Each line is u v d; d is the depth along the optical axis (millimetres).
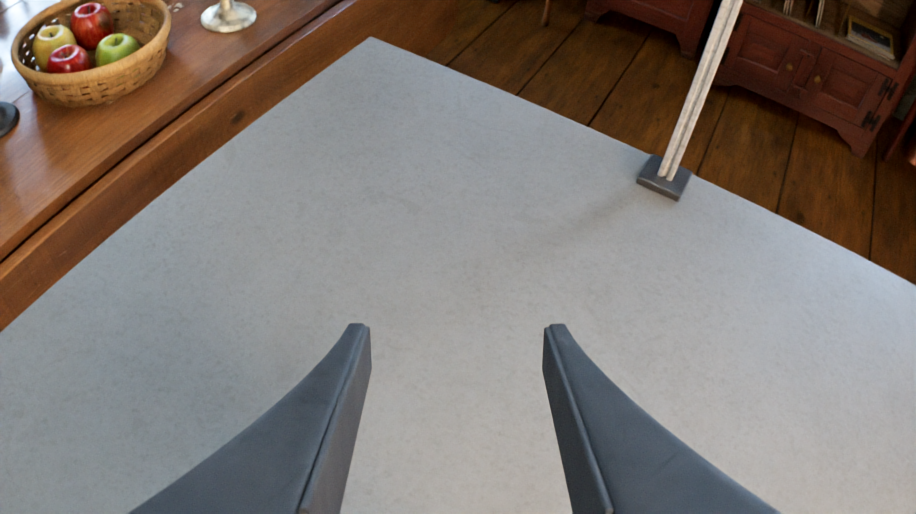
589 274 776
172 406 614
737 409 672
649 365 701
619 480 90
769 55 2333
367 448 611
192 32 1141
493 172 873
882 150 2444
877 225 2138
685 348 719
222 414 616
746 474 623
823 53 2219
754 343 732
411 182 846
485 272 763
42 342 638
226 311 693
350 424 122
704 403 675
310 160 855
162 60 1057
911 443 654
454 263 767
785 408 677
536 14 2777
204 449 590
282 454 96
